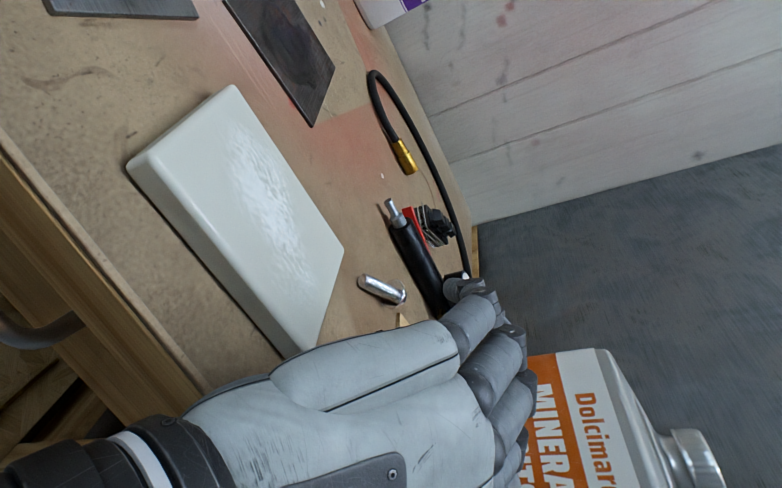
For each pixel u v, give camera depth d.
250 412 0.114
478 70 0.721
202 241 0.201
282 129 0.321
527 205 0.807
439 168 0.729
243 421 0.112
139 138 0.204
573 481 0.221
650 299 0.525
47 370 0.721
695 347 0.452
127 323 0.180
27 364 0.711
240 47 0.308
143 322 0.177
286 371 0.126
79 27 0.195
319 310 0.249
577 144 0.730
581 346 0.517
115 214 0.180
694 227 0.585
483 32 0.692
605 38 0.647
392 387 0.127
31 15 0.177
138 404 0.298
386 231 0.431
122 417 0.314
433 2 0.692
